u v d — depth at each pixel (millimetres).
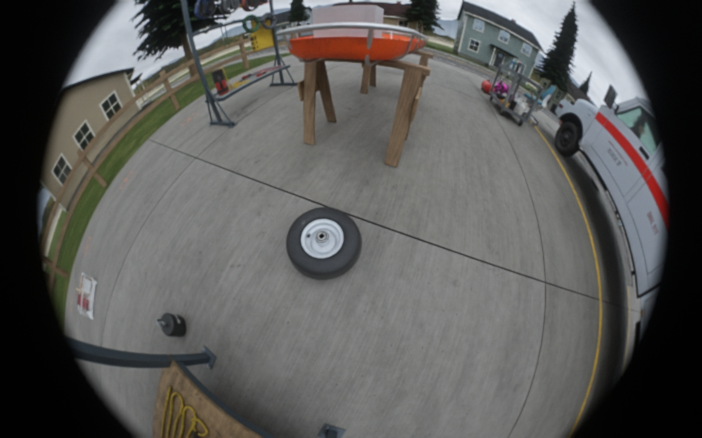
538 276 675
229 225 858
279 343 562
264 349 538
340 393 454
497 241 826
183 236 796
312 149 1211
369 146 1237
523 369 383
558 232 841
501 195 1026
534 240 816
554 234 833
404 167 1123
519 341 489
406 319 634
